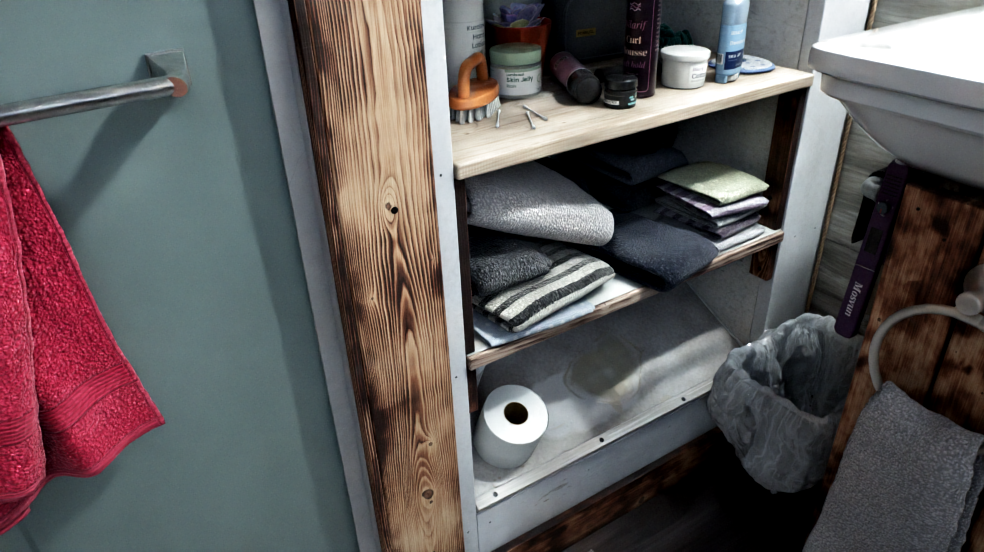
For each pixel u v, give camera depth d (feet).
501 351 3.260
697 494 4.553
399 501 3.244
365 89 2.326
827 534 3.070
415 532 3.396
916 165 2.523
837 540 3.029
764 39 3.877
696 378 4.485
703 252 3.670
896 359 2.781
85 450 2.238
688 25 4.304
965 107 2.137
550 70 3.731
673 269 3.526
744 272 4.519
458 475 3.393
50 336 2.077
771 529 4.076
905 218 2.578
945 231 2.465
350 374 2.852
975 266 2.403
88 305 2.114
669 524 4.354
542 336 3.369
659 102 3.317
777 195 4.051
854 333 3.352
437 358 3.000
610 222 3.532
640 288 3.650
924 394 2.722
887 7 3.657
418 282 2.778
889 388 2.681
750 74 3.700
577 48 3.871
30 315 2.015
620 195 4.418
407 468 3.181
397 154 2.492
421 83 2.427
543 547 4.081
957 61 2.790
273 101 2.295
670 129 4.354
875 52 2.395
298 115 2.359
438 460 3.270
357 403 2.914
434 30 2.441
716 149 4.412
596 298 3.574
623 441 4.176
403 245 2.666
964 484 2.466
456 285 2.975
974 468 2.537
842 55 2.410
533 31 3.572
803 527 4.032
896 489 2.662
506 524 3.889
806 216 4.234
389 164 2.491
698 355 4.604
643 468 4.398
